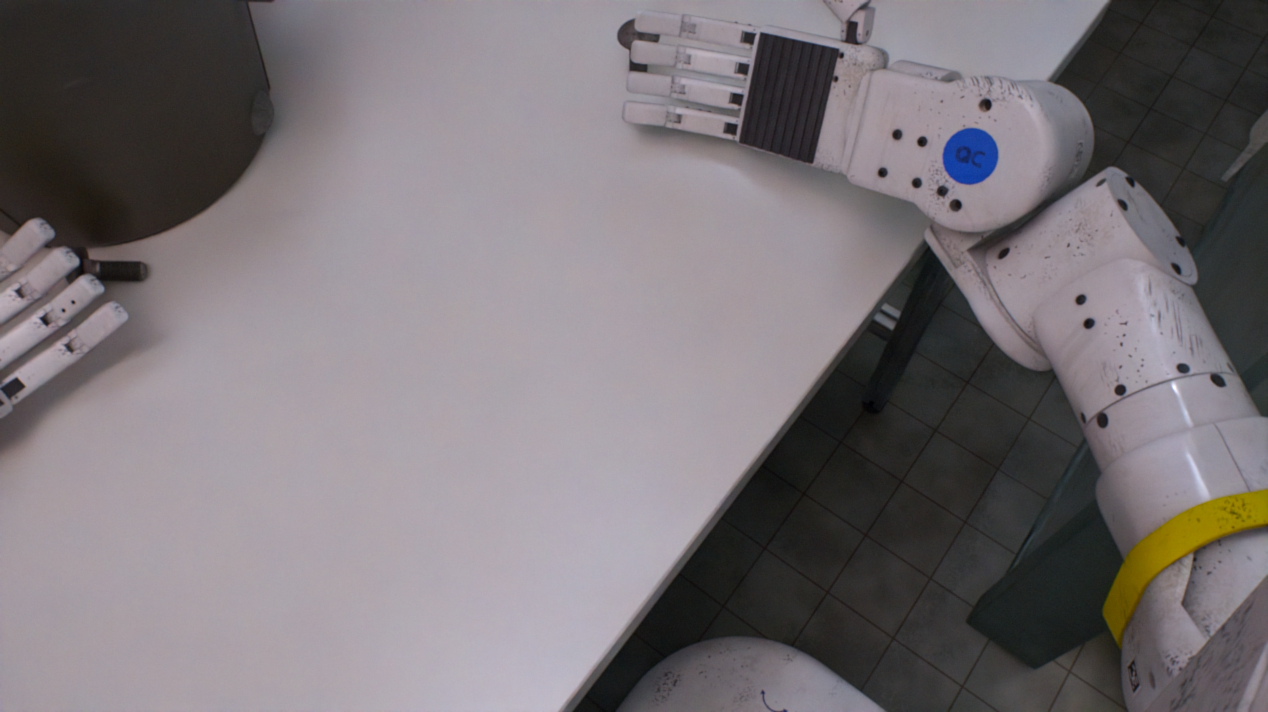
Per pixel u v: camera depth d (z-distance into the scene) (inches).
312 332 23.87
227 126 24.63
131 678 19.71
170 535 21.24
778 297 24.31
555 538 21.16
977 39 28.94
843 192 26.01
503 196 26.01
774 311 24.10
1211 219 56.66
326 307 24.24
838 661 47.87
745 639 34.09
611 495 21.66
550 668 19.76
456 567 20.84
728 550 50.78
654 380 23.13
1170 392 17.63
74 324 24.03
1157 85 67.57
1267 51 69.20
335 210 25.80
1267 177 48.41
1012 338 20.76
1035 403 55.04
